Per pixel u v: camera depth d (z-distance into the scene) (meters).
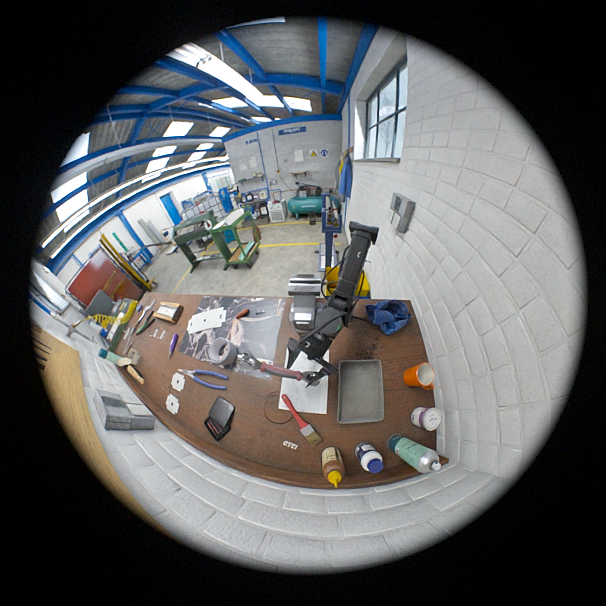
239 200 3.605
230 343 0.486
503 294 0.141
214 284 2.106
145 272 3.114
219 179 7.307
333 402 0.375
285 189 3.124
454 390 0.252
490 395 0.116
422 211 0.457
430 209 0.401
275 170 2.678
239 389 0.411
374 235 0.327
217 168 6.498
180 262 2.890
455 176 0.213
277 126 1.722
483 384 0.152
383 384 0.389
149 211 3.233
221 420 0.313
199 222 1.719
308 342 0.271
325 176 2.767
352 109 0.852
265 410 0.366
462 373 0.242
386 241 0.918
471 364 0.218
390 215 0.692
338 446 0.277
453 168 0.205
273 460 0.250
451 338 0.329
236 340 0.538
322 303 0.630
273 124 1.656
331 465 0.179
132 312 0.675
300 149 2.223
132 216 2.469
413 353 0.438
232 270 2.289
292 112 1.961
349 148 1.475
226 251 2.276
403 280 0.710
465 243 0.264
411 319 0.531
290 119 1.573
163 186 3.361
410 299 0.635
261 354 0.498
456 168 0.193
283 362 0.476
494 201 0.115
